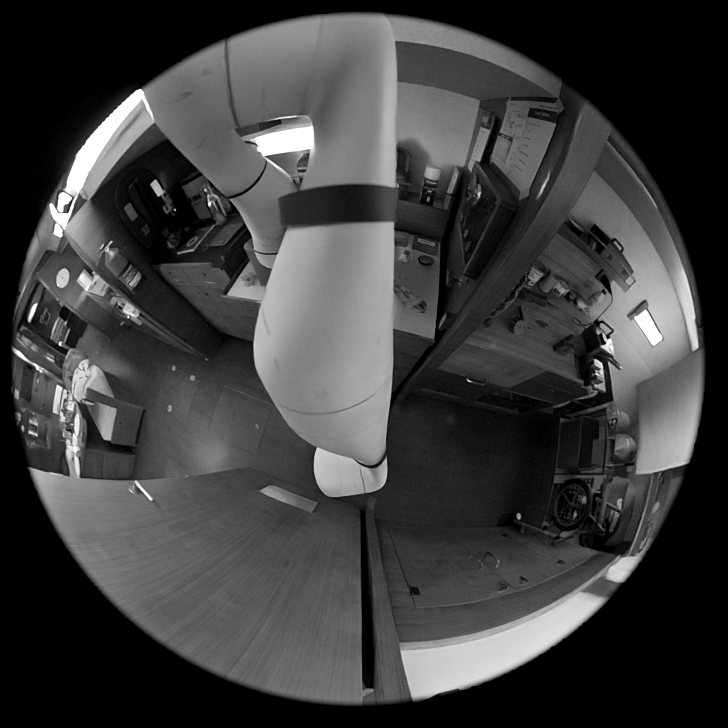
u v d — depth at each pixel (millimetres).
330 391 97
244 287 727
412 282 720
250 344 1588
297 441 1313
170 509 352
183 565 184
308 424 117
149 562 118
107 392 865
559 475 926
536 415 1166
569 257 564
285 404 108
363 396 109
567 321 652
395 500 1160
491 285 330
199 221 845
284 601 226
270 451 1282
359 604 270
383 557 627
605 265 386
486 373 785
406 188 666
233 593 187
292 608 209
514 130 154
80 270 763
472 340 609
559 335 599
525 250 232
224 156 67
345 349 86
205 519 420
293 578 327
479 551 665
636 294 412
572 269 603
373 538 733
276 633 116
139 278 622
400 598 349
